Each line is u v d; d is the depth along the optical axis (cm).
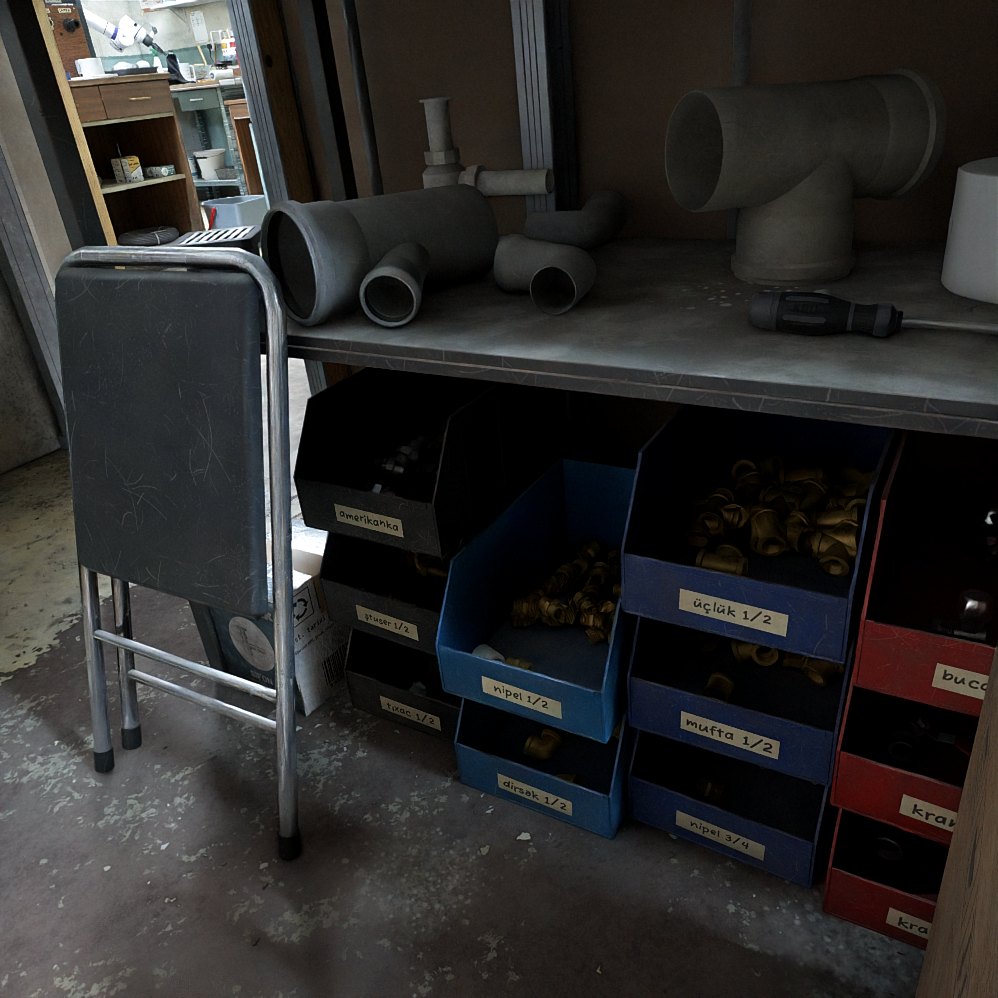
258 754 114.0
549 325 79.8
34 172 205.0
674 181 84.4
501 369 73.7
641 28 108.9
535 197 119.2
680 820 94.0
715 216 114.8
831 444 99.3
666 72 109.7
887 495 68.0
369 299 83.7
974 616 70.7
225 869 97.7
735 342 70.2
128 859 100.3
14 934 92.6
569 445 119.9
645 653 90.6
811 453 101.1
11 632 146.6
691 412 91.3
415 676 124.9
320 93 125.0
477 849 96.8
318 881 95.0
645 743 98.0
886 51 96.4
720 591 76.0
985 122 94.6
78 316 94.1
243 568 88.8
